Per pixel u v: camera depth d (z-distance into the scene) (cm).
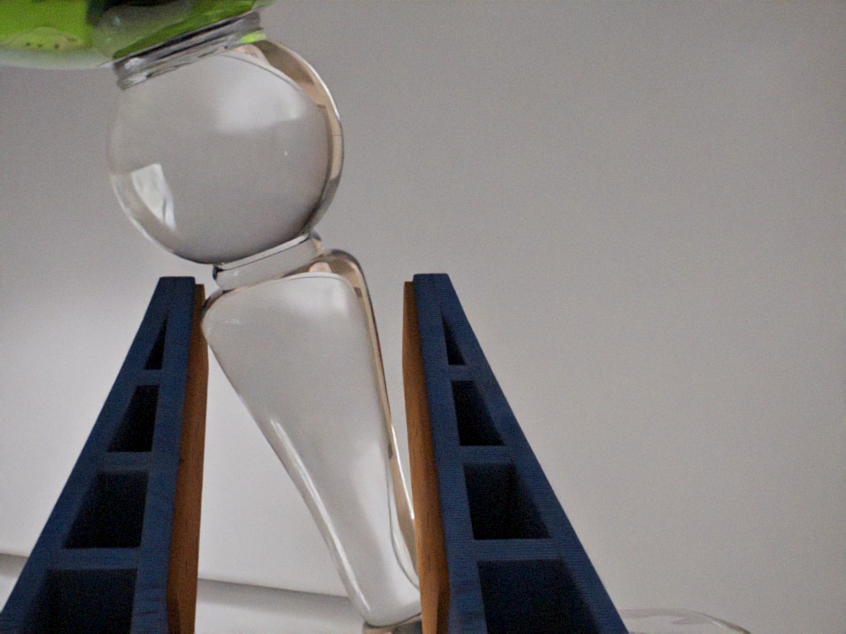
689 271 27.4
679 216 27.3
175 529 16.0
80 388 32.3
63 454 32.6
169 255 31.1
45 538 15.7
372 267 29.6
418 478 17.8
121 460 16.8
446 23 28.5
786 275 26.8
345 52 29.3
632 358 27.9
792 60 26.3
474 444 18.4
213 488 31.4
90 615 15.7
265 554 31.1
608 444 28.3
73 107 31.5
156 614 14.9
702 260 27.3
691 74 27.0
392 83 29.0
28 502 33.1
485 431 17.8
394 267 29.4
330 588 30.8
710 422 27.6
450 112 28.6
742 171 26.8
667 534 28.1
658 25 27.1
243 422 31.0
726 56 26.7
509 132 28.3
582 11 27.5
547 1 27.7
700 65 26.9
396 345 29.6
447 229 28.9
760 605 27.6
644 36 27.2
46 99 31.7
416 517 18.2
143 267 31.4
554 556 15.7
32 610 14.9
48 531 15.8
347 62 29.3
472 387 18.2
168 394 17.8
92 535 16.6
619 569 28.5
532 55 28.0
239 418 31.0
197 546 17.9
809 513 27.1
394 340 29.6
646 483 28.1
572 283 28.2
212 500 31.4
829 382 26.7
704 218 27.2
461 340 18.8
